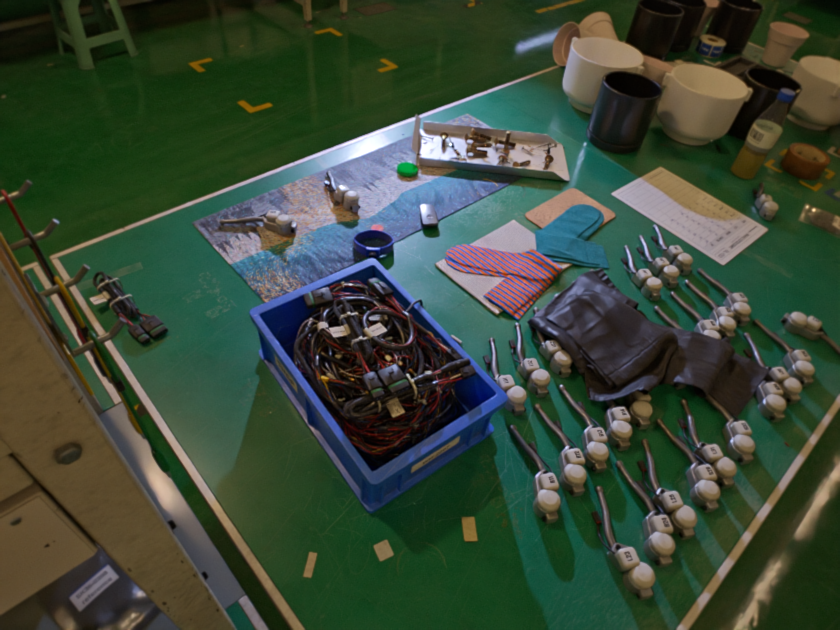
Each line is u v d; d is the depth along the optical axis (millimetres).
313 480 791
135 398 1764
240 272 1053
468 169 1339
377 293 868
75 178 2492
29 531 309
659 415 913
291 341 942
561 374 940
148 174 2552
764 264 1201
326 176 1281
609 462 848
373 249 1093
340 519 756
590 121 1467
